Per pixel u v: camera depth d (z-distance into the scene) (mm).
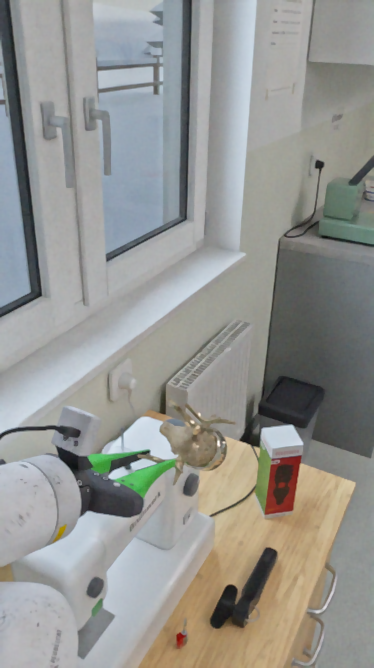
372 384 2308
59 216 1215
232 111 1709
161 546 975
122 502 505
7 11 998
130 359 1394
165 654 904
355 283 2163
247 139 1726
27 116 1082
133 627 853
